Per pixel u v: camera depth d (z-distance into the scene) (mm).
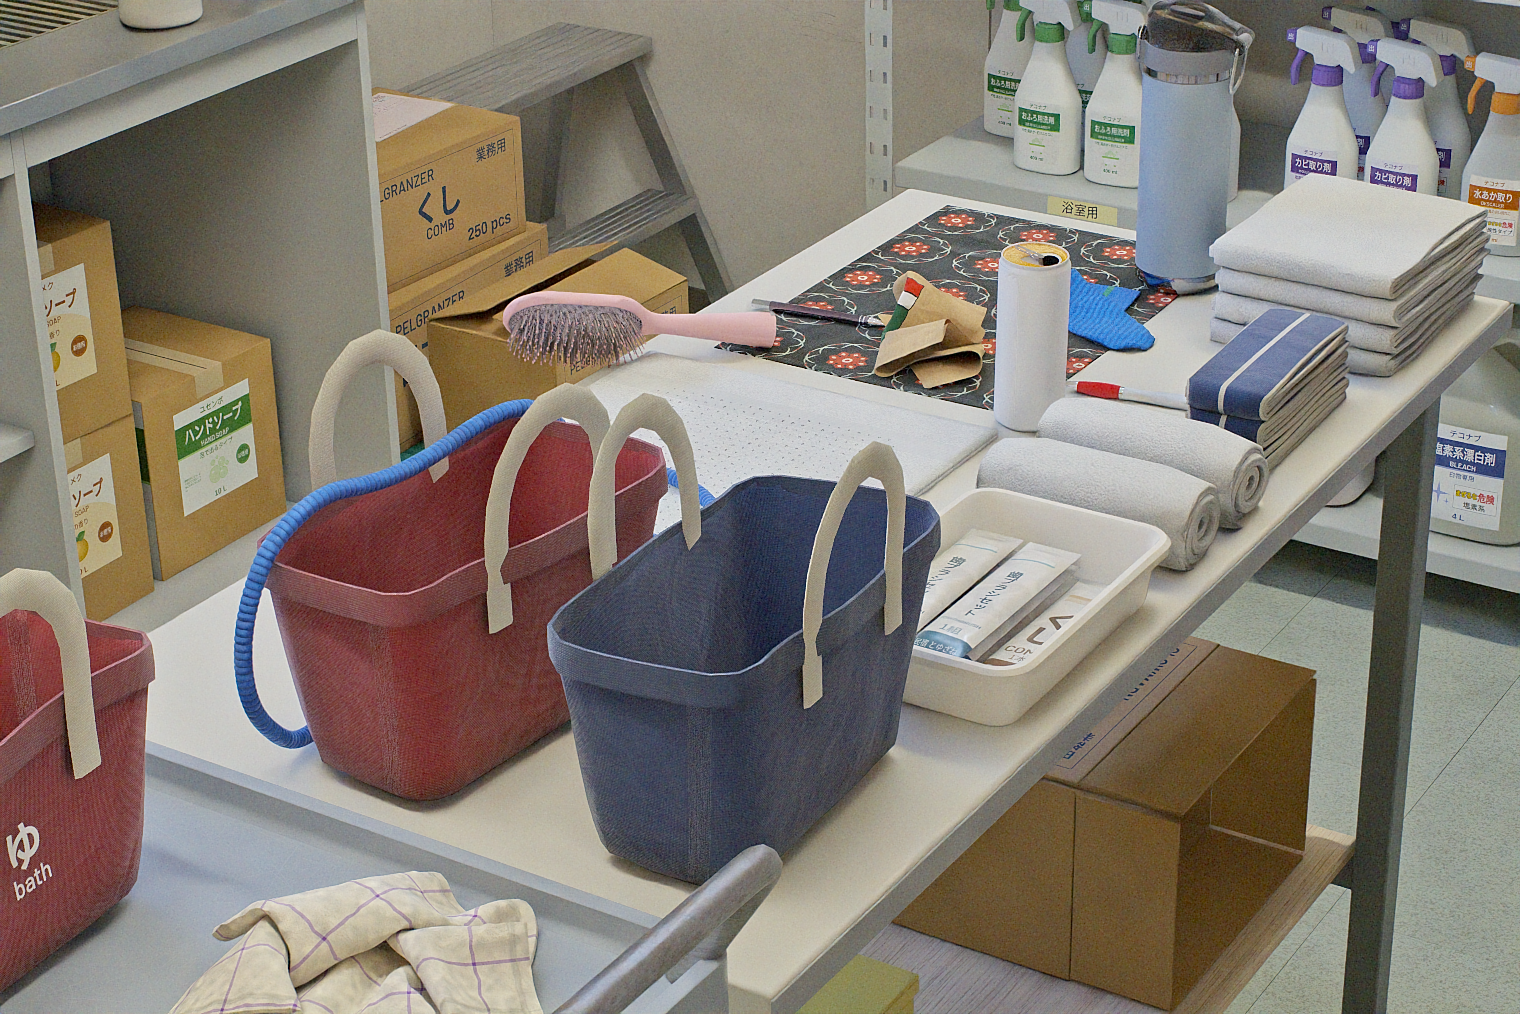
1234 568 2146
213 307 3858
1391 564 2681
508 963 1605
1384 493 2658
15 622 1701
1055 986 2631
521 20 4682
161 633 2076
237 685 1816
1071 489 2146
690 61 4531
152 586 3679
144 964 1649
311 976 1604
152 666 1645
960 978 2646
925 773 1882
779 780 1732
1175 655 2756
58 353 3443
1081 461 2157
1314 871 2794
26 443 3248
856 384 2459
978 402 2417
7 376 3241
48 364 3213
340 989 1597
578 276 3927
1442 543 3689
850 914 1736
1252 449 2196
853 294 2643
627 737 1714
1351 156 3610
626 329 2473
